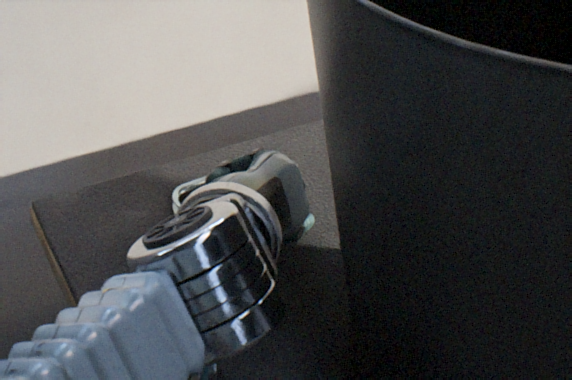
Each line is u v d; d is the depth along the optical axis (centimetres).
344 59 57.5
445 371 63.7
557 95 50.1
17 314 101.5
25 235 96.9
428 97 53.8
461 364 62.7
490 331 60.2
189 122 96.6
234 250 61.8
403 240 60.4
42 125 91.4
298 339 76.0
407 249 60.5
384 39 54.0
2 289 99.3
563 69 49.0
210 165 90.3
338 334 76.1
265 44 95.0
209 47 93.2
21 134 91.2
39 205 87.5
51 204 87.6
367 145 59.1
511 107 51.4
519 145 52.4
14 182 93.5
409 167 57.2
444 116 53.8
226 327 61.2
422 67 53.1
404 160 57.2
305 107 100.4
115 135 94.6
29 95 89.5
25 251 97.9
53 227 85.6
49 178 94.6
